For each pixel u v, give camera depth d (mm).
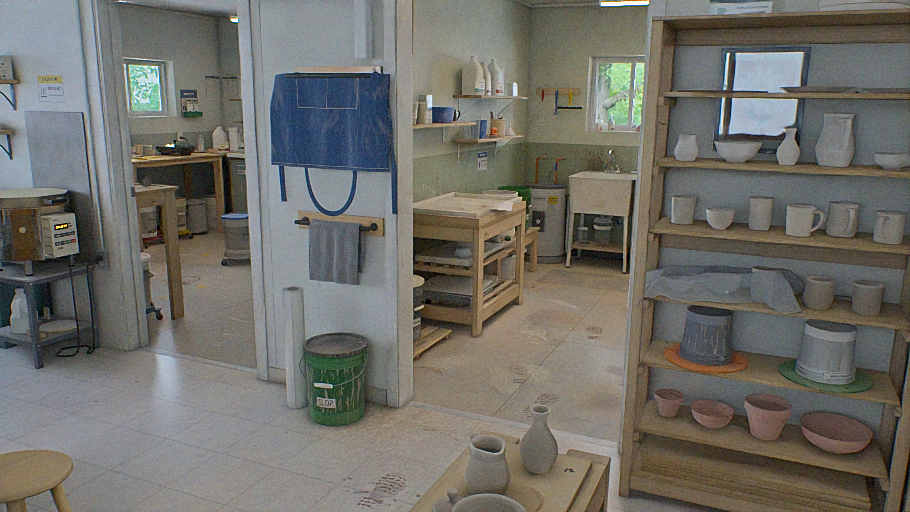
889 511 2374
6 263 4204
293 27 3337
